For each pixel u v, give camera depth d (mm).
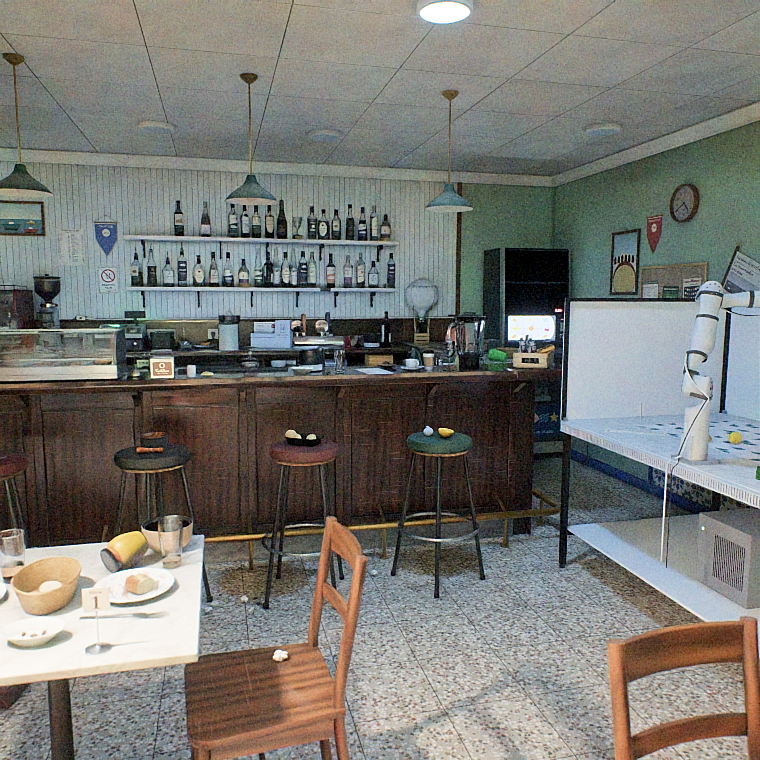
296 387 3637
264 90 3638
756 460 2655
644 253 4965
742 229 4036
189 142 4869
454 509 3958
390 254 5816
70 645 1378
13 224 5169
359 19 2705
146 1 2544
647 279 4922
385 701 2403
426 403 3831
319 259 5787
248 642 2814
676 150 4591
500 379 3714
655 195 4823
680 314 3628
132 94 3716
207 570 3550
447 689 2478
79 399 3372
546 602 3188
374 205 5732
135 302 5460
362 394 3733
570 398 3525
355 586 1609
